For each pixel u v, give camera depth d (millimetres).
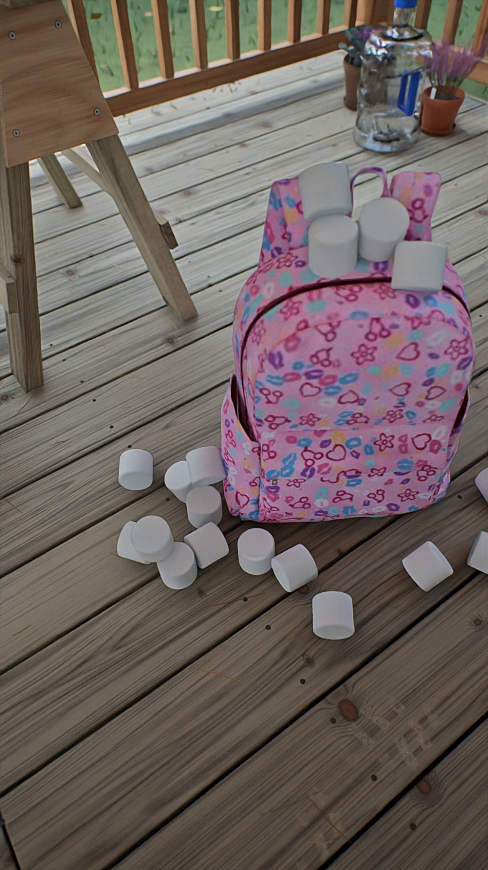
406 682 804
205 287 1397
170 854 688
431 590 889
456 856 679
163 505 1001
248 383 757
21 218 953
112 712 792
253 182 1712
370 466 832
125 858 688
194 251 1496
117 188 1035
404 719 774
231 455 893
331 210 668
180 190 1698
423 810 709
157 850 691
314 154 1814
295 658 829
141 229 1098
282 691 801
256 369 721
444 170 1725
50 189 1721
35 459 1075
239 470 903
